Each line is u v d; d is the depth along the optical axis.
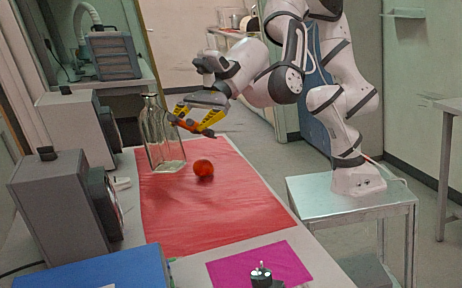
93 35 2.206
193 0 5.796
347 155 1.439
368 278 1.730
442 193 2.290
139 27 3.162
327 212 1.381
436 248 2.402
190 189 1.093
